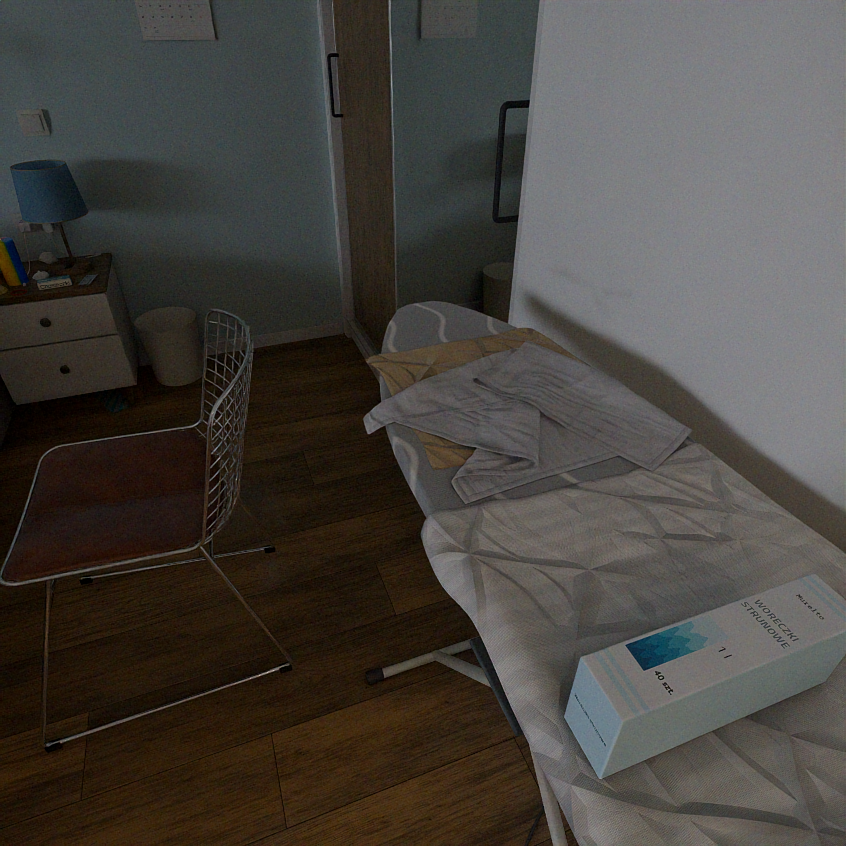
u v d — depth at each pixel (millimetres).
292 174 2420
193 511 1215
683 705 357
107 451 1333
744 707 403
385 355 856
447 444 682
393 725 1311
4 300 1958
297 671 1417
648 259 793
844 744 404
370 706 1346
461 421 718
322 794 1195
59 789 1200
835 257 556
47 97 2007
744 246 648
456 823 1153
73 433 2207
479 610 494
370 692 1374
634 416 724
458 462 655
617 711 342
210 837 1132
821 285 575
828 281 567
